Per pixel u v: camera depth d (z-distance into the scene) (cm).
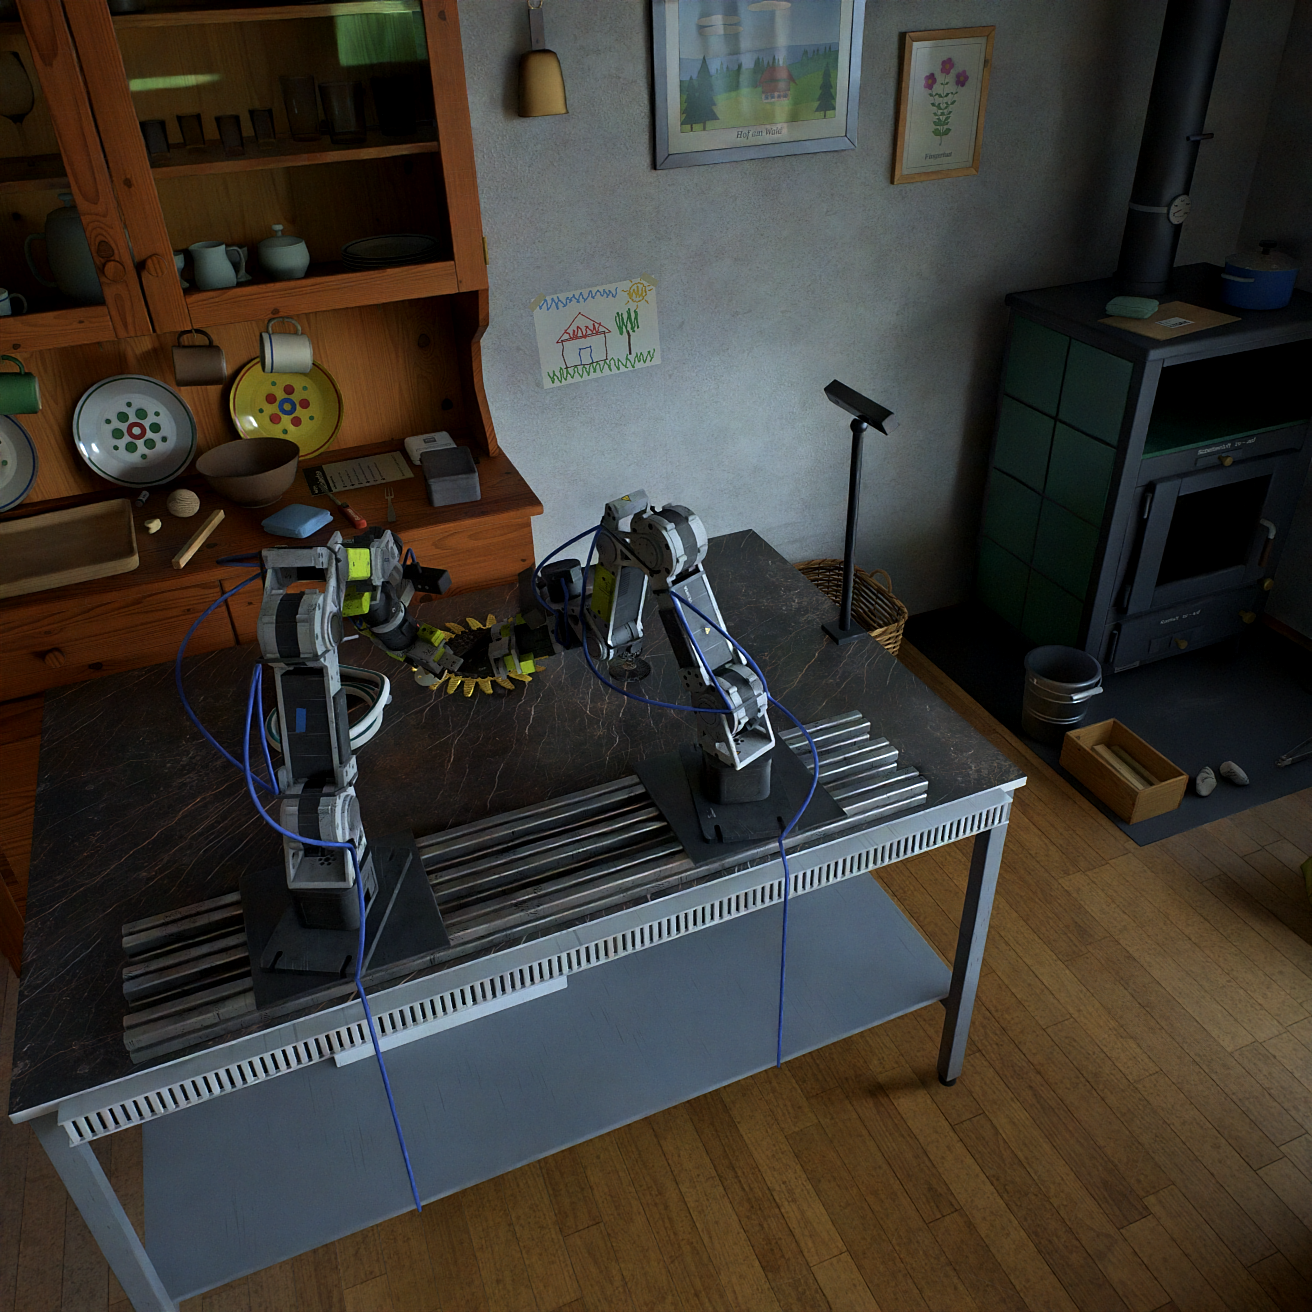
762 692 146.5
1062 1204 183.1
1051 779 273.2
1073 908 237.6
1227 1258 174.9
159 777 169.4
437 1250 180.3
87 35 166.6
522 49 220.8
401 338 237.3
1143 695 300.5
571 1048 185.2
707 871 147.4
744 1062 181.7
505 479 227.4
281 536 209.0
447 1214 185.3
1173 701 297.8
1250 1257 174.9
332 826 127.8
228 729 179.2
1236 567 286.2
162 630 202.8
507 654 163.8
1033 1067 205.1
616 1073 180.8
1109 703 298.0
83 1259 181.0
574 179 237.2
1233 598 292.4
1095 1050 207.7
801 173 255.6
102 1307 174.5
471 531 216.2
